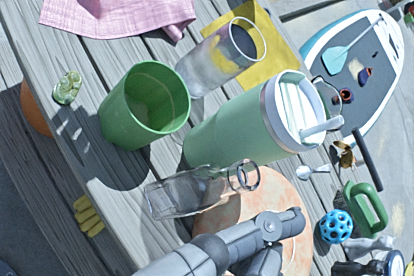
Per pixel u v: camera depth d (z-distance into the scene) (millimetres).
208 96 551
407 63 4005
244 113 384
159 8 502
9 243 974
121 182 426
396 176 2751
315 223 623
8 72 900
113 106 384
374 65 2713
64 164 936
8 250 964
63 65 421
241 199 490
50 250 1050
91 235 910
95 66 455
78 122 414
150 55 518
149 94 453
